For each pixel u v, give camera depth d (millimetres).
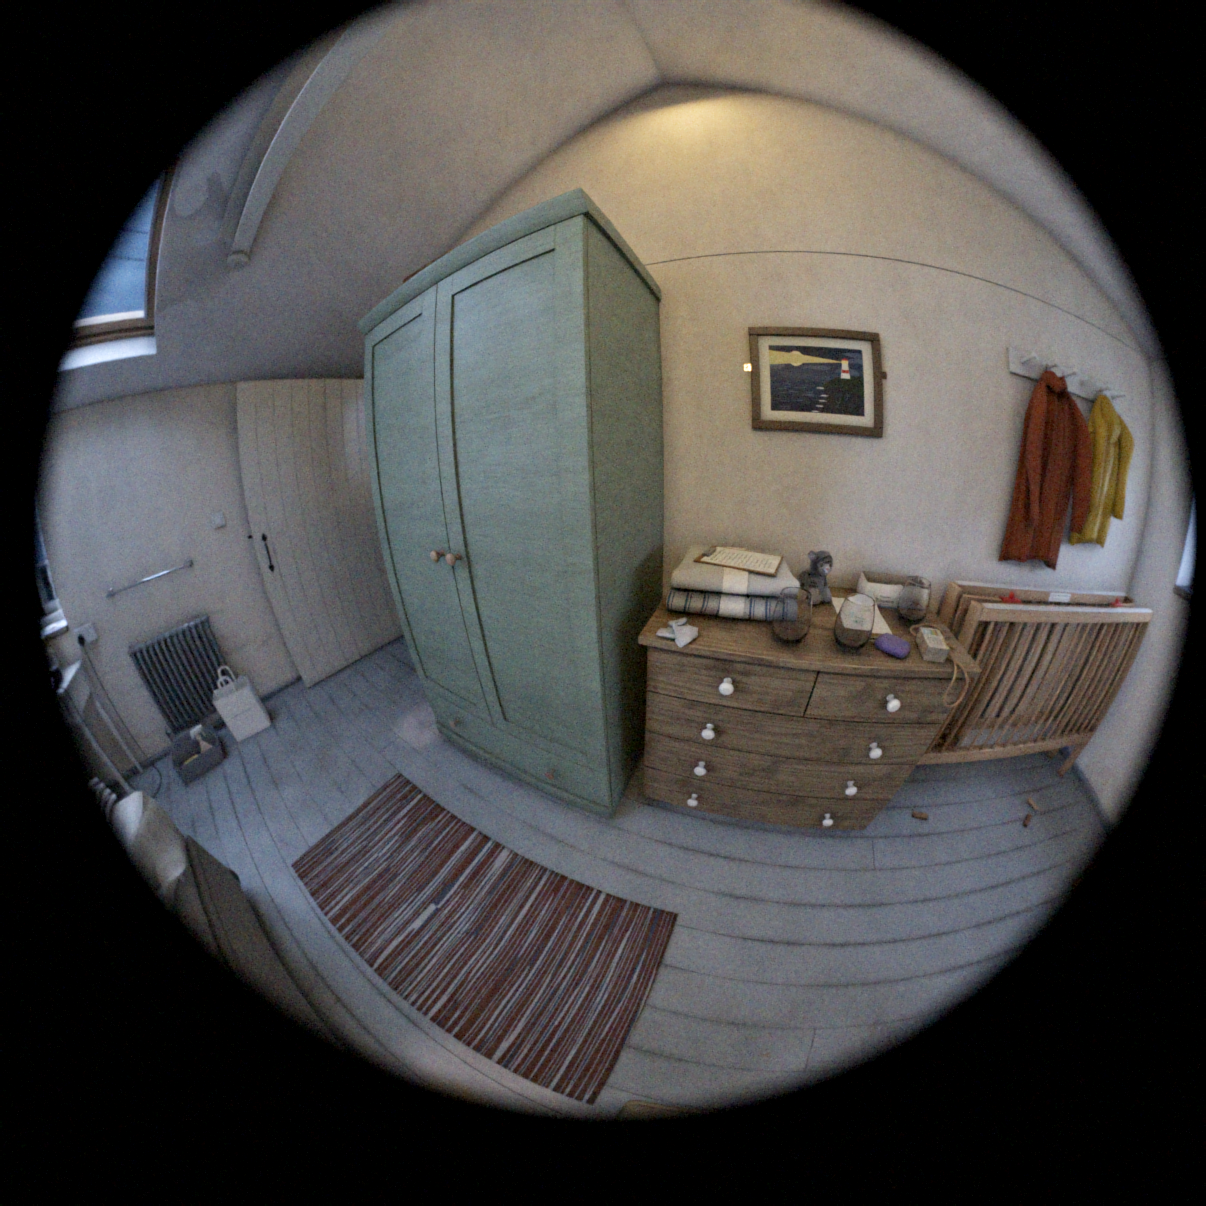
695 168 725
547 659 839
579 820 955
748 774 779
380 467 976
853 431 815
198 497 869
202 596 900
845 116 373
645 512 973
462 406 741
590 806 967
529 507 728
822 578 858
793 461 941
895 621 698
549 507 705
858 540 905
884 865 527
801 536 988
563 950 461
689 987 330
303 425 1363
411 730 1319
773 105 470
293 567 1396
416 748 1213
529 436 680
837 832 733
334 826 689
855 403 800
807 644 675
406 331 774
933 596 810
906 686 537
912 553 825
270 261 602
